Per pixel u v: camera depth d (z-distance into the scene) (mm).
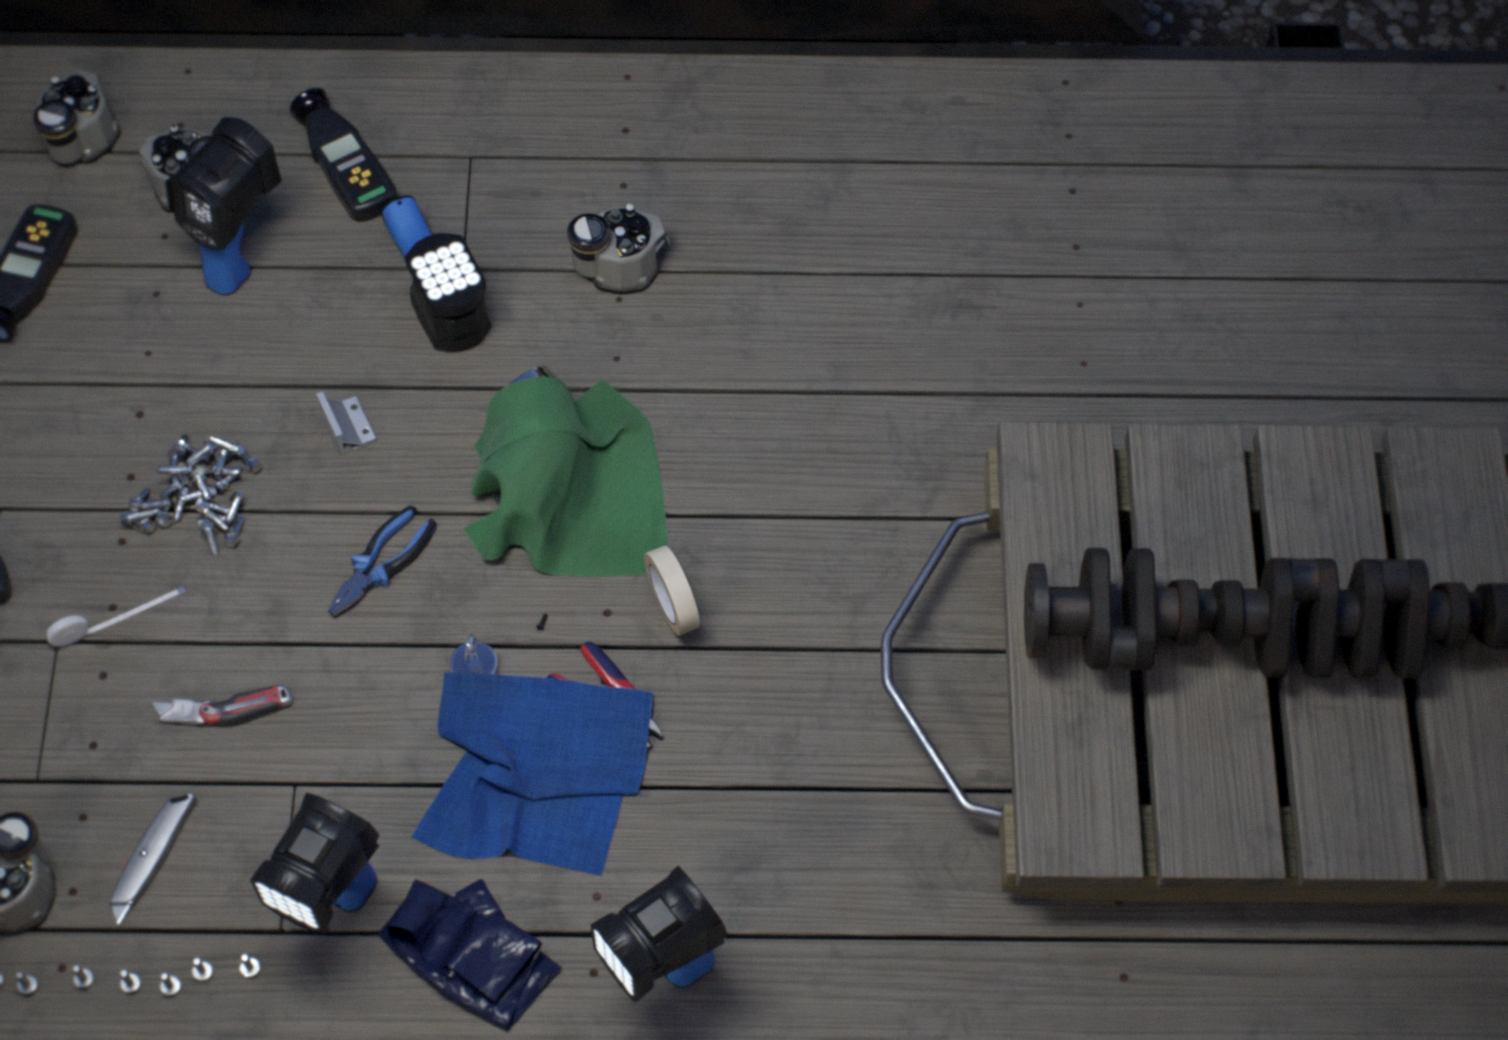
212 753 3057
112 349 3324
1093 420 3294
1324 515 3086
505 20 3593
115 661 3113
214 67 3547
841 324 3358
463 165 3472
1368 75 3567
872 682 3113
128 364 3314
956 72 3560
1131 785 2915
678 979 2909
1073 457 3120
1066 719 2953
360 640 3131
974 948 2953
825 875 2993
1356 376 3330
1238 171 3486
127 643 3137
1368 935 2967
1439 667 2991
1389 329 3366
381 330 3344
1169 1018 2916
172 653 3119
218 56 3556
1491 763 2934
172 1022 2898
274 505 3219
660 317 3359
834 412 3295
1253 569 3050
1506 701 2971
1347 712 2962
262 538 3196
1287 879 2912
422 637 3134
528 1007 2912
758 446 3269
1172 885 2886
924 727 3086
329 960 2936
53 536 3193
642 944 2722
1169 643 3001
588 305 3367
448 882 2983
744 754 3065
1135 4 3724
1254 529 3174
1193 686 2975
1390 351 3349
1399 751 2939
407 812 3024
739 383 3313
